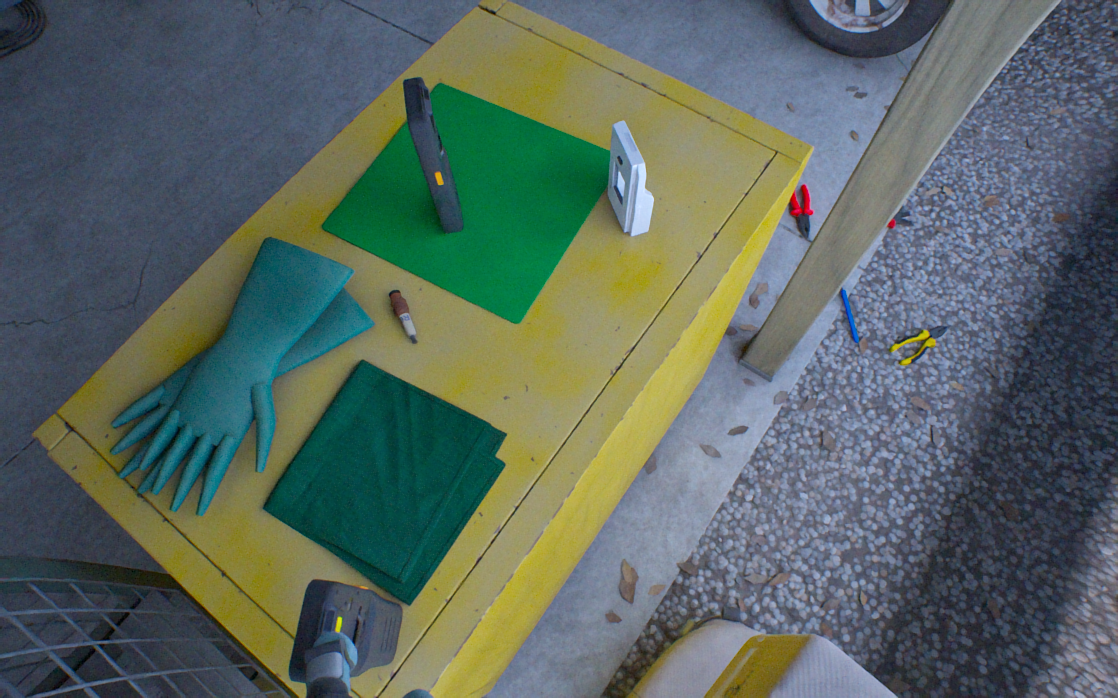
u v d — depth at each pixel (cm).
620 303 78.3
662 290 78.8
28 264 191.1
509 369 75.3
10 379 175.8
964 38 73.4
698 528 153.4
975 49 73.6
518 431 72.3
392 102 92.6
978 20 71.2
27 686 145.2
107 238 193.8
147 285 186.4
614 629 145.3
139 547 156.1
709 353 135.7
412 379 75.3
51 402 172.6
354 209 84.9
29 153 208.7
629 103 90.8
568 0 227.2
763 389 166.7
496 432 72.2
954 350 169.1
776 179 84.7
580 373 74.8
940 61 77.0
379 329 78.1
